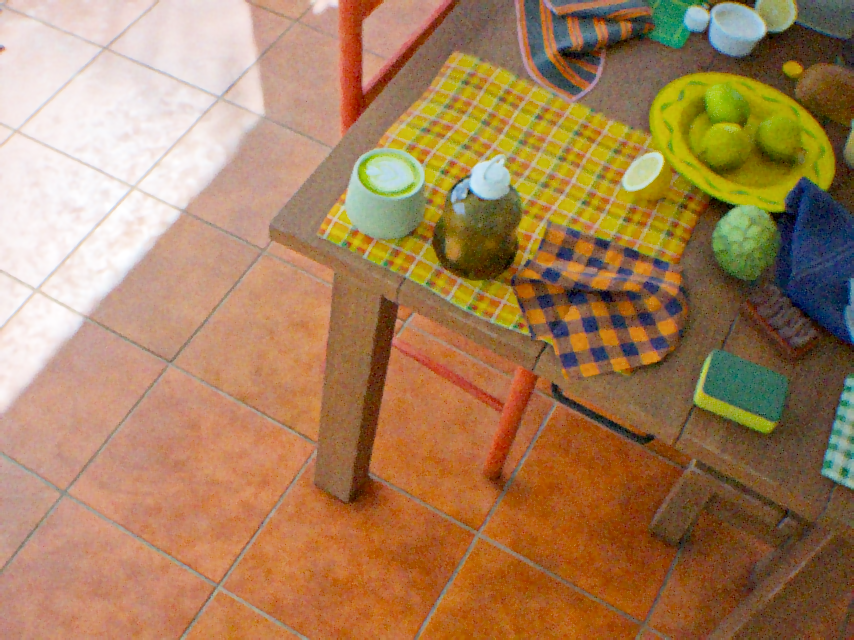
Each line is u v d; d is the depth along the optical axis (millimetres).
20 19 2642
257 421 2077
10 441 2047
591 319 1264
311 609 1895
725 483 1515
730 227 1264
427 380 2129
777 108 1445
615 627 1884
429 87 1464
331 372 1689
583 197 1372
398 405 2100
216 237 2296
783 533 1773
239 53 2582
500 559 1946
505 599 1909
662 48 1526
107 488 2002
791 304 1298
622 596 1913
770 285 1312
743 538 1972
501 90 1466
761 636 1568
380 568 1935
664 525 1933
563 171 1394
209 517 1978
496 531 1973
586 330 1259
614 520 1987
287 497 2000
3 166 2391
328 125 2465
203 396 2102
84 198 2345
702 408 1220
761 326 1269
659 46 1528
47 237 2290
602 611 1899
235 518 1978
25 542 1949
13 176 2376
